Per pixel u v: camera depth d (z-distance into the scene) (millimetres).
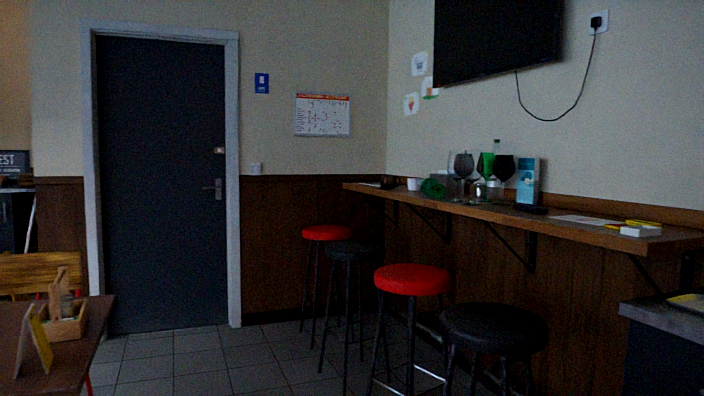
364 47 3376
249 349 2874
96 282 2857
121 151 2918
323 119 3304
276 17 3118
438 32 2628
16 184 4047
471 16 2330
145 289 3057
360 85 3395
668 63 1469
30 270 1844
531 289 2103
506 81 2228
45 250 2744
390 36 3411
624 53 1621
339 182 3412
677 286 1461
